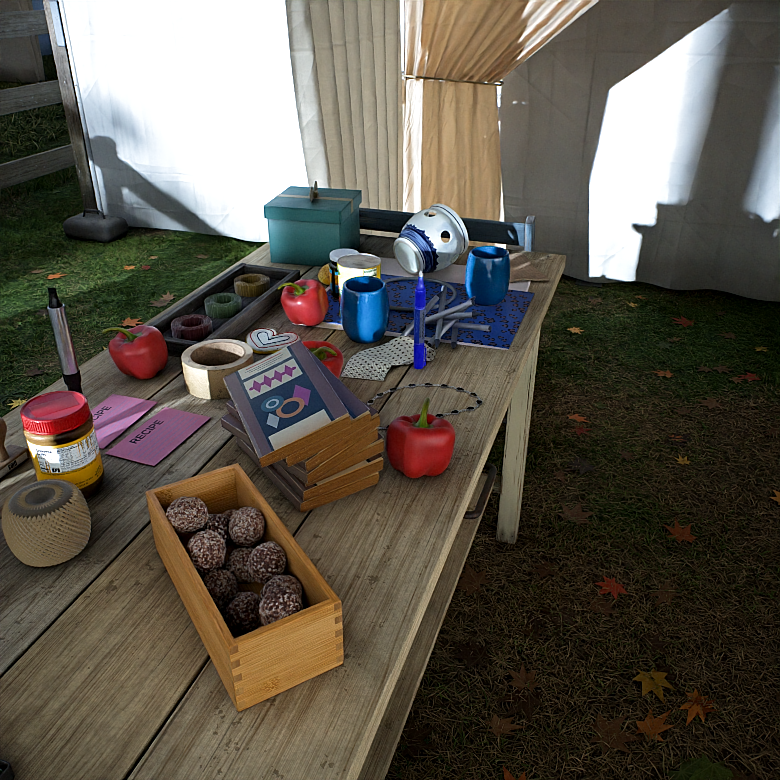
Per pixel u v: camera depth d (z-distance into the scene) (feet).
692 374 9.125
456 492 2.977
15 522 2.495
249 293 4.648
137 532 2.773
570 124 10.770
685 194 10.663
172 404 3.576
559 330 10.255
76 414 2.762
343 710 2.105
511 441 5.984
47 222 14.395
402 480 3.047
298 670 2.149
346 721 2.074
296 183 12.562
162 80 12.518
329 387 2.843
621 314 10.705
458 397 3.633
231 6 11.541
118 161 13.505
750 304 11.014
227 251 13.042
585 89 10.491
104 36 12.500
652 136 10.485
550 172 11.192
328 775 1.936
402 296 4.732
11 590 2.510
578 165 10.981
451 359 3.985
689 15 9.666
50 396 2.871
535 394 8.692
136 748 2.005
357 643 2.313
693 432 7.999
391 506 2.900
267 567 2.321
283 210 5.060
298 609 2.106
